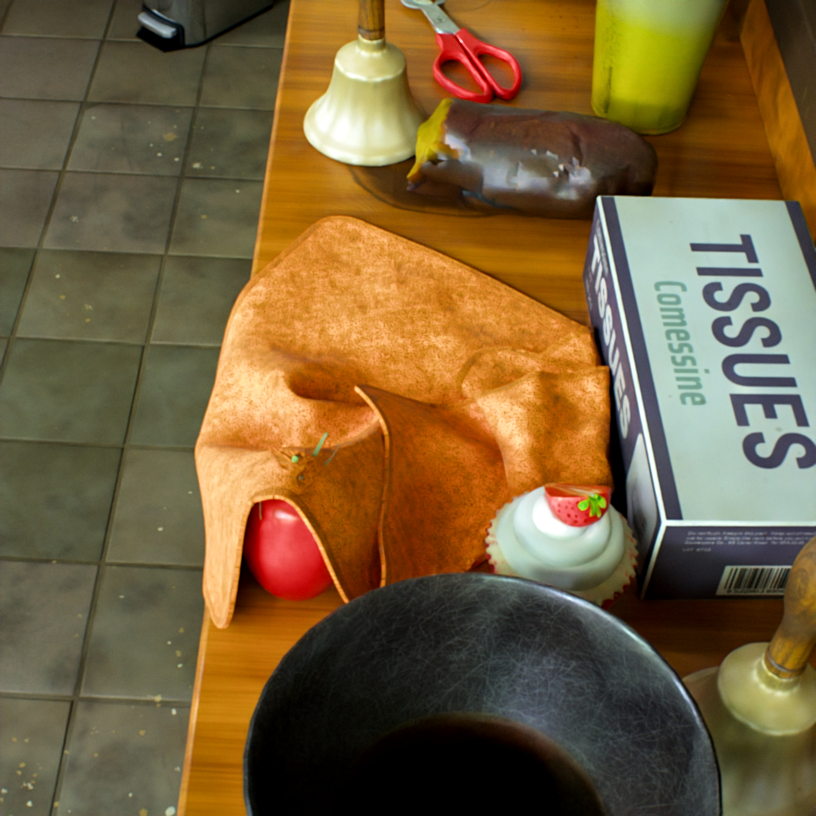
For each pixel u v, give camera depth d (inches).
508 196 32.32
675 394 26.35
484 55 38.06
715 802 19.82
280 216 32.90
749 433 25.77
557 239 32.91
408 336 30.04
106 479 73.65
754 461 25.31
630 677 21.99
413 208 33.38
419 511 26.28
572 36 38.98
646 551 25.42
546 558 23.98
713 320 27.82
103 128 94.54
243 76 99.60
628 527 25.16
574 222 33.37
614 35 34.05
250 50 101.91
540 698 22.93
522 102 36.64
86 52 100.64
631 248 29.18
